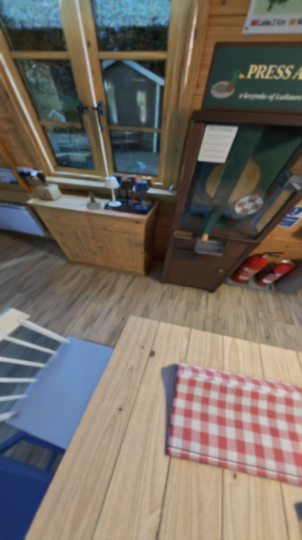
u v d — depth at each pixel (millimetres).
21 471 545
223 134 609
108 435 419
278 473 381
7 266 1789
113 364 536
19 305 1446
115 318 1391
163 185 1188
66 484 362
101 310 1441
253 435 421
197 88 763
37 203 1169
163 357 558
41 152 1188
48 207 1164
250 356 570
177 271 1441
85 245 1515
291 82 477
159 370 529
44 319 1360
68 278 1697
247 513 344
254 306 1534
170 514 340
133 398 475
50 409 650
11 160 1288
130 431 426
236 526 333
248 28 609
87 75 807
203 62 698
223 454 398
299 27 586
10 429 892
